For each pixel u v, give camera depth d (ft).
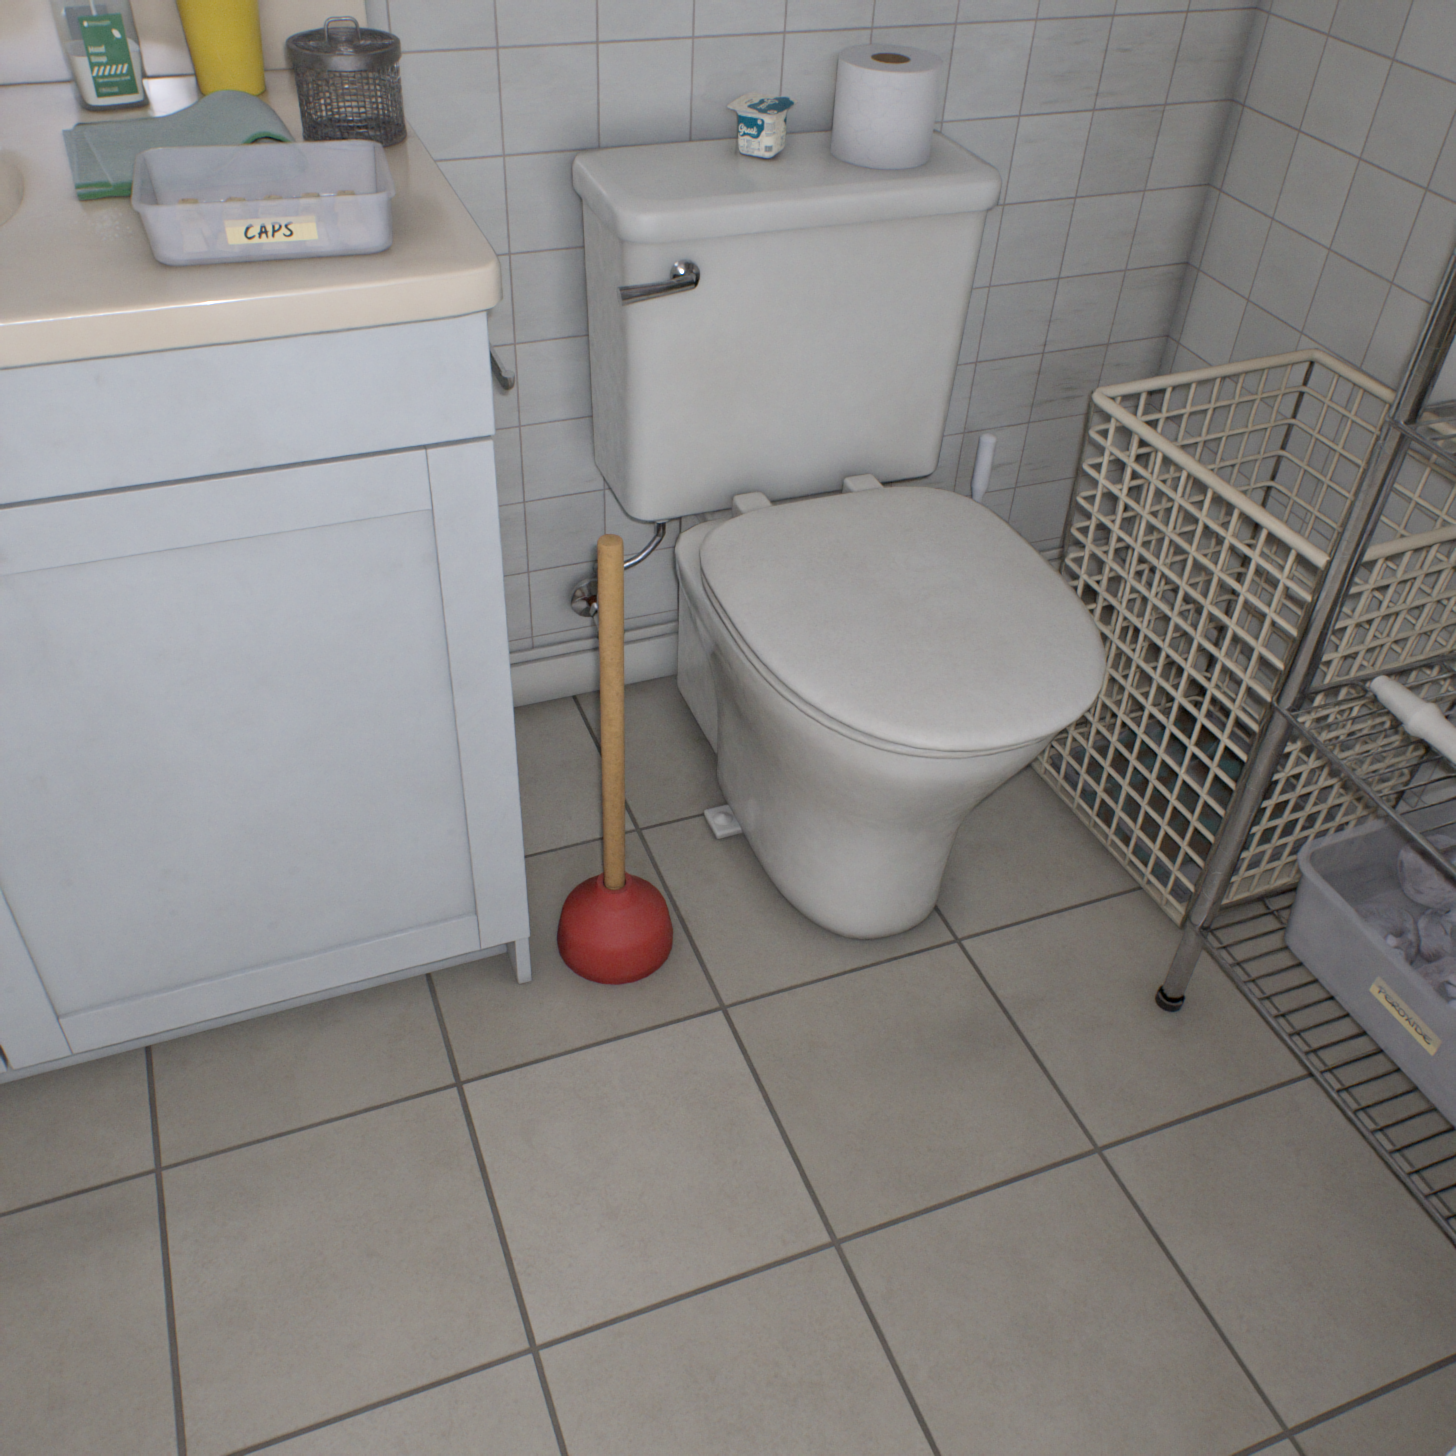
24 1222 4.304
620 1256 4.304
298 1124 4.616
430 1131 4.618
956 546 4.886
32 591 3.407
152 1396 3.915
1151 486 4.910
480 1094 4.739
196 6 3.892
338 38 3.740
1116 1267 4.349
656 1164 4.559
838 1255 4.338
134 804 3.918
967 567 4.782
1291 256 5.659
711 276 4.659
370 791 4.212
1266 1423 3.994
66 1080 4.708
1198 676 4.952
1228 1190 4.578
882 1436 3.919
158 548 3.436
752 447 5.178
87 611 3.495
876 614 4.535
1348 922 4.676
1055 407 6.497
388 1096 4.716
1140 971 5.296
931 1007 5.117
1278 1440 3.963
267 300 3.026
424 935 4.668
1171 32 5.492
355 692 3.960
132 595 3.513
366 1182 4.462
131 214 3.336
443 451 3.560
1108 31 5.387
